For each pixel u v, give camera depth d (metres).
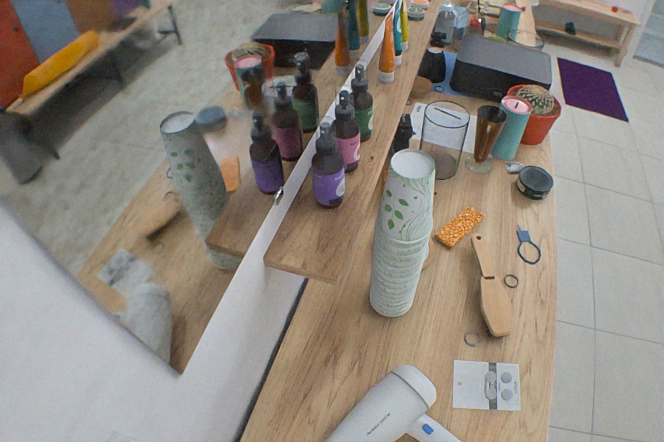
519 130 0.871
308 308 0.720
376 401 0.537
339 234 0.571
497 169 0.927
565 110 2.405
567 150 2.149
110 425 0.290
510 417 0.577
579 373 1.353
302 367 0.651
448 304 0.713
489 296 0.682
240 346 0.544
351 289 0.742
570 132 2.258
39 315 0.208
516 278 0.737
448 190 0.888
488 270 0.716
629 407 1.241
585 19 2.914
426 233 0.529
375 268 0.626
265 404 0.612
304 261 0.545
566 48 3.001
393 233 0.521
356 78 0.604
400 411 0.523
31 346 0.204
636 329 1.439
